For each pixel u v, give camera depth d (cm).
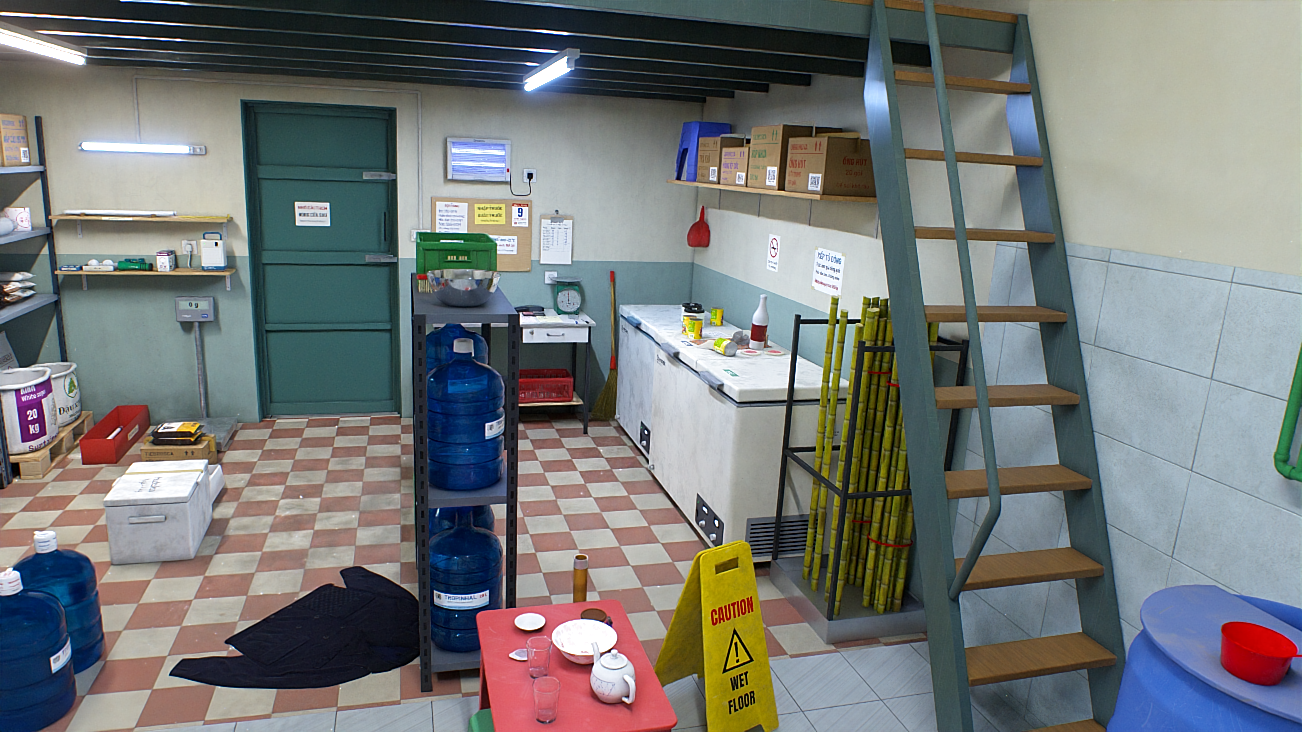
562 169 561.7
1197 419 217.4
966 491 234.3
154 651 295.4
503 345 580.4
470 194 550.0
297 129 526.1
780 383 364.8
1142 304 233.5
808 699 288.3
